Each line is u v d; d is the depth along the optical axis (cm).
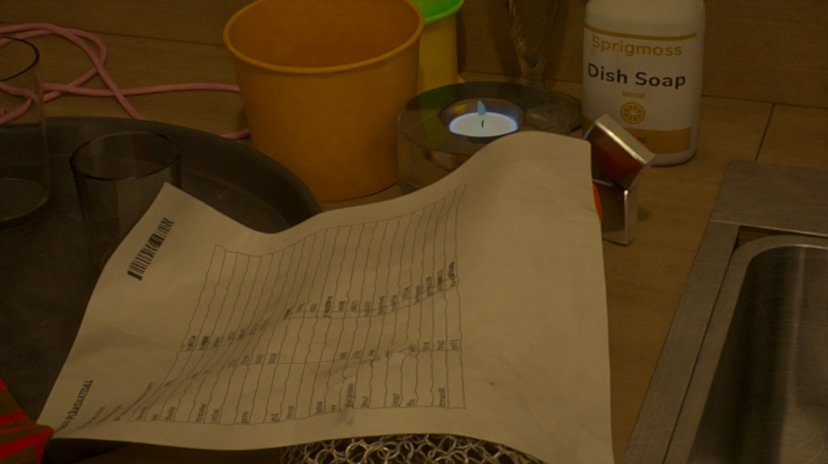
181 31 120.5
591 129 91.3
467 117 97.3
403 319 82.0
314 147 96.9
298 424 75.0
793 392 98.0
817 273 93.8
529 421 75.7
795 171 100.3
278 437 74.5
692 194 98.6
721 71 108.9
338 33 104.4
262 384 78.1
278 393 77.3
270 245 93.0
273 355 80.4
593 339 80.8
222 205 98.3
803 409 98.4
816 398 97.7
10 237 95.8
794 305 95.2
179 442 74.7
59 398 81.6
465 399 75.2
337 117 95.6
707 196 98.3
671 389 81.2
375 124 96.9
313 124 95.9
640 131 100.4
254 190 99.4
